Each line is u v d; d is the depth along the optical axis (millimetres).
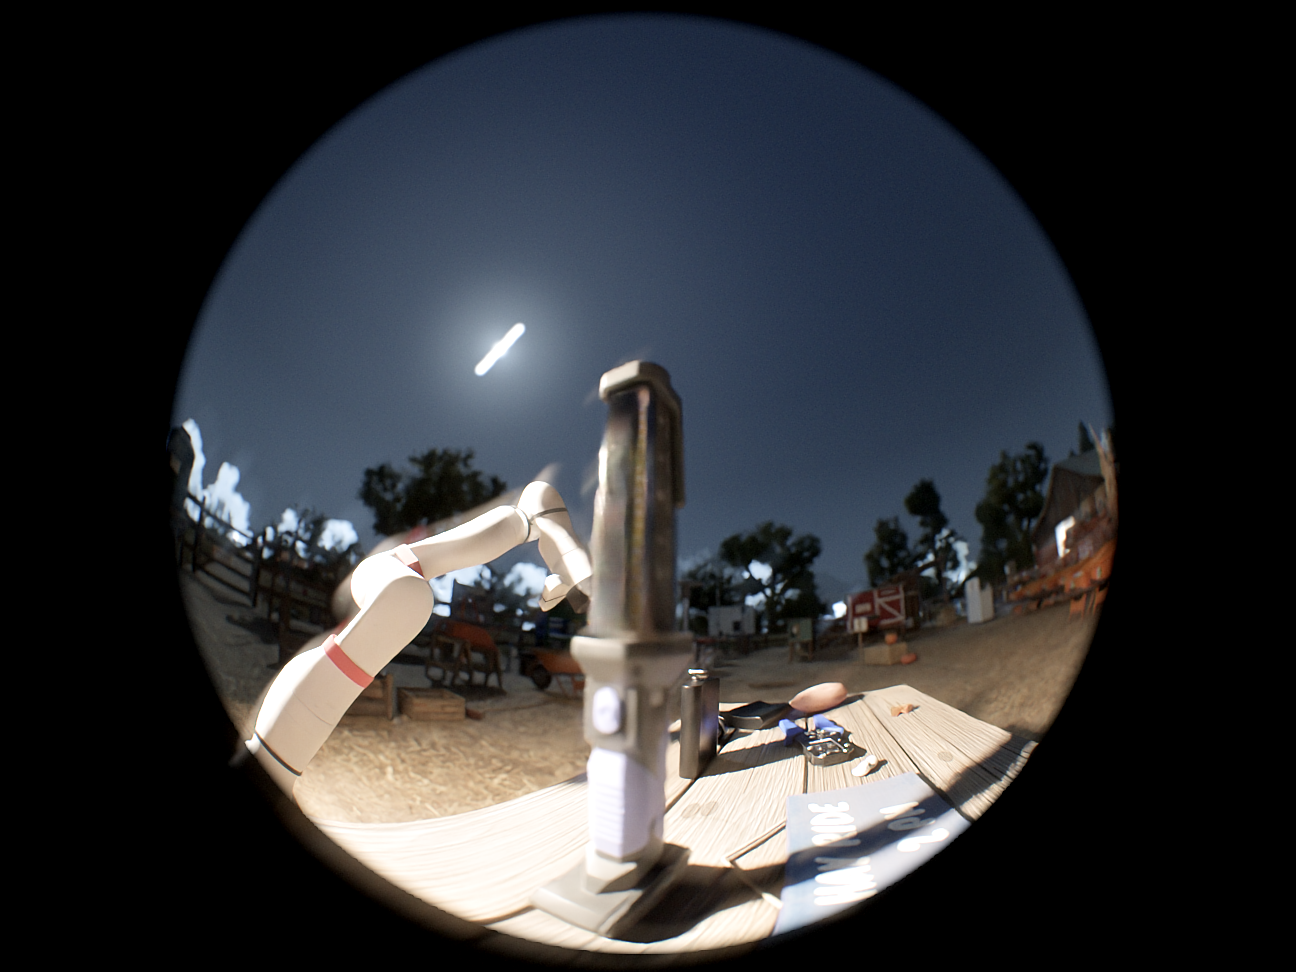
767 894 63
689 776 280
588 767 1588
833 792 177
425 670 3466
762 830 151
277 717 125
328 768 560
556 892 65
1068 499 6007
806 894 51
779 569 45913
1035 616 2651
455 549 439
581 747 1954
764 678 5379
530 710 2865
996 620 4478
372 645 266
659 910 64
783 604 26368
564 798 219
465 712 2238
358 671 241
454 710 2051
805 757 290
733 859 116
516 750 1697
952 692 1724
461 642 3525
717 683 385
